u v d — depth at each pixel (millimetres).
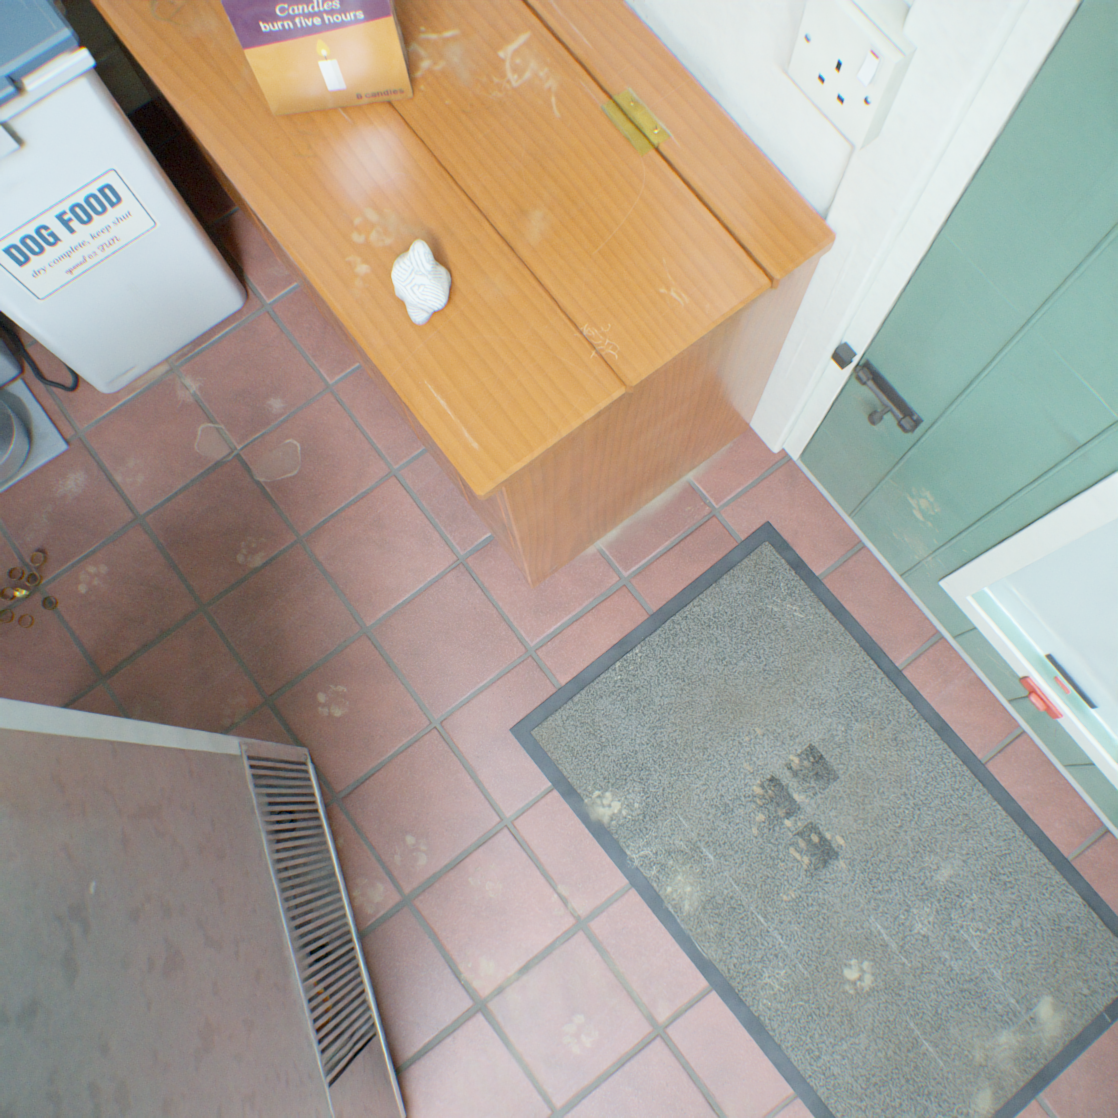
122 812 667
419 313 786
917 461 1001
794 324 995
